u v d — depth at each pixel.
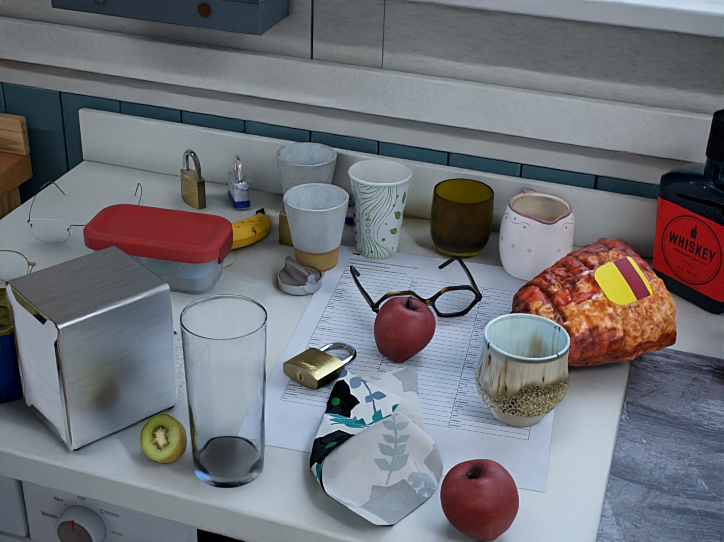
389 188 1.322
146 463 1.017
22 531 1.173
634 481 1.014
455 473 0.932
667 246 1.311
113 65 1.542
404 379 1.125
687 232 1.281
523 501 0.988
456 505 0.913
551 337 1.088
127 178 1.569
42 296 0.997
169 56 1.507
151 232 1.287
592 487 1.008
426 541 0.938
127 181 1.560
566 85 1.371
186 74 1.512
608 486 1.006
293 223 1.313
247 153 1.523
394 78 1.416
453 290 1.236
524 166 1.437
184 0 1.368
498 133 1.425
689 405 1.122
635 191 1.404
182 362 1.164
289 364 1.134
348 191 1.500
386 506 0.974
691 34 1.214
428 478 0.999
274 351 1.189
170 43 1.499
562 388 1.054
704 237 1.263
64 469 1.013
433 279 1.338
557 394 1.050
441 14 1.380
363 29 1.423
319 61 1.451
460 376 1.157
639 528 0.958
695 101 1.330
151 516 1.095
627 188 1.405
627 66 1.336
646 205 1.372
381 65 1.438
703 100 1.326
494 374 1.047
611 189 1.413
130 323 1.009
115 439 1.046
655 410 1.113
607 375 1.169
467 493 0.910
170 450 0.997
